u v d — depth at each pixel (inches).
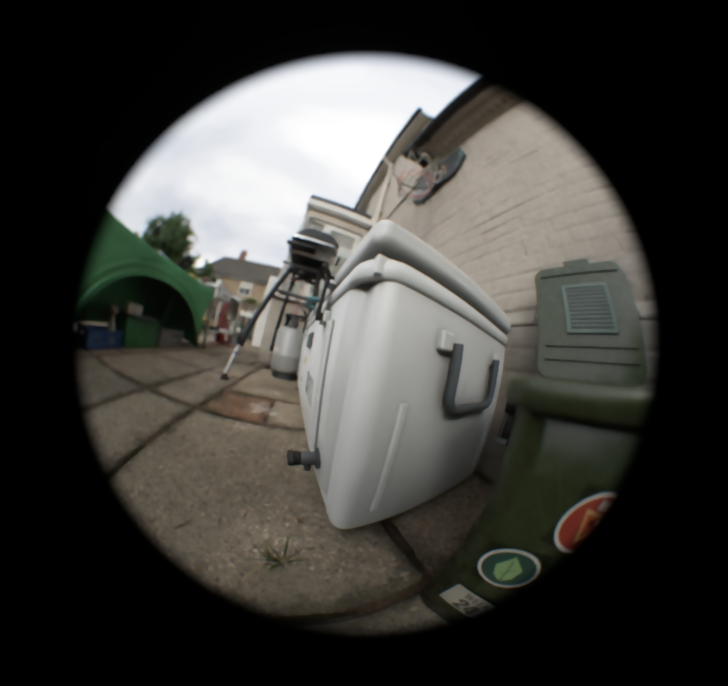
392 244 7.25
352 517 6.50
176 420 10.64
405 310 7.65
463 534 6.17
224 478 7.92
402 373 7.62
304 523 6.99
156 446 5.43
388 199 82.56
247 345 134.54
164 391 13.59
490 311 11.91
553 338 9.24
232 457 10.88
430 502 10.76
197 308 46.85
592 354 5.37
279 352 49.29
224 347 80.70
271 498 8.32
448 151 29.73
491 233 21.03
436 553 4.89
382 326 7.34
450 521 7.95
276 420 22.48
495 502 2.57
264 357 70.09
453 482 11.07
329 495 7.57
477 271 24.35
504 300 19.09
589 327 5.87
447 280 9.18
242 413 20.44
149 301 30.80
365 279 7.86
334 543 5.80
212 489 6.14
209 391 22.21
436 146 31.02
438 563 3.95
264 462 12.37
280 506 7.87
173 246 209.84
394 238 7.13
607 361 3.82
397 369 7.48
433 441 8.97
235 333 259.01
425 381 8.34
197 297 44.74
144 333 21.24
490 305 11.80
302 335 52.56
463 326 9.96
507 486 2.48
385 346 7.25
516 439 2.94
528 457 2.30
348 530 7.20
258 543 3.93
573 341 7.32
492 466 13.55
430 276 8.96
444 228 33.82
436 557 4.52
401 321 7.54
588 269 5.90
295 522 6.83
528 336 13.96
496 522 2.07
